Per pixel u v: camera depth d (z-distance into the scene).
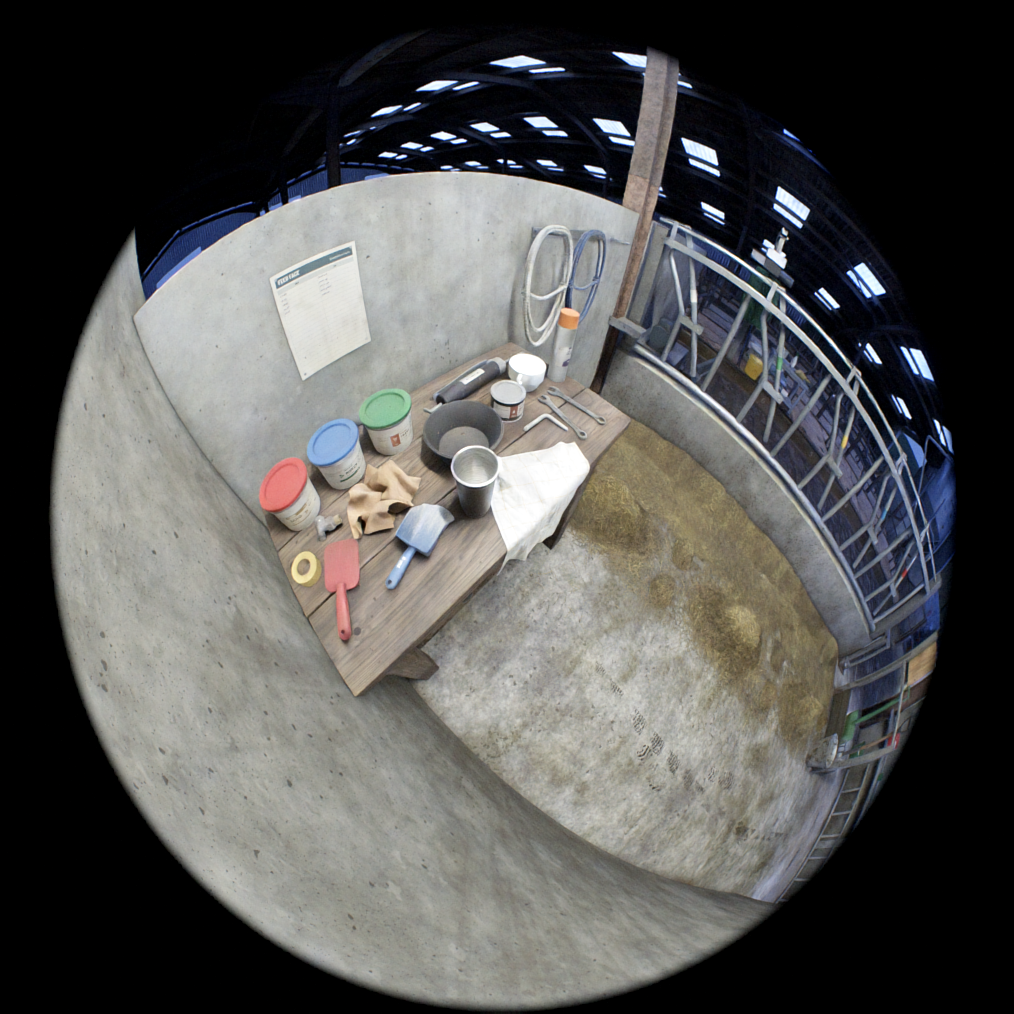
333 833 0.147
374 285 0.532
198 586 0.222
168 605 0.142
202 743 0.090
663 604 1.444
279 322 0.408
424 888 0.149
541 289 0.978
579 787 0.985
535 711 1.178
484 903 0.166
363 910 0.067
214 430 0.405
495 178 0.480
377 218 0.399
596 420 0.861
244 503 0.582
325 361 0.569
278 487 0.534
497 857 0.328
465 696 1.192
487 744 1.086
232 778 0.095
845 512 2.178
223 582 0.299
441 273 0.643
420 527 0.637
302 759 0.216
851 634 0.993
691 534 1.715
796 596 1.450
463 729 1.113
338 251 0.397
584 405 0.900
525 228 0.695
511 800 0.785
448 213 0.504
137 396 0.134
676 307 2.606
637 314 1.608
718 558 1.641
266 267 0.296
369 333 0.617
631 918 0.175
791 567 1.482
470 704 1.176
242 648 0.259
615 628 1.397
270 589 0.482
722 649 1.293
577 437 0.820
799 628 1.366
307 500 0.574
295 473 0.556
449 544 0.626
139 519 0.127
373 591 0.558
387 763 0.403
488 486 0.554
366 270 0.487
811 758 0.706
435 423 0.736
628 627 1.401
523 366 0.910
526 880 0.281
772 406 1.217
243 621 0.302
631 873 0.545
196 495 0.313
